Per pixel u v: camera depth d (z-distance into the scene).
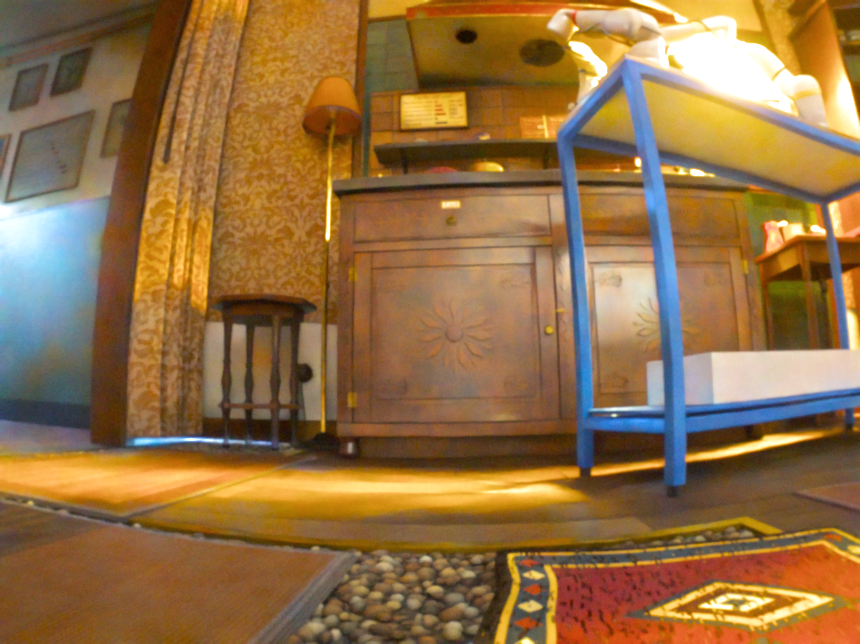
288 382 2.110
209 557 0.477
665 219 0.805
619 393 1.442
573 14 1.336
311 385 2.097
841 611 0.254
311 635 0.330
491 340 1.503
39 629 0.258
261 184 2.255
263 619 0.334
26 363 2.289
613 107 1.040
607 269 1.494
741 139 1.101
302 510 0.765
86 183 2.402
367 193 1.610
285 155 2.263
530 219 1.538
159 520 0.628
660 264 0.799
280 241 2.200
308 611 0.367
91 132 2.457
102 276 1.660
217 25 1.968
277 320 1.781
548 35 1.833
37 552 0.401
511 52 1.967
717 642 0.244
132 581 0.375
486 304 1.520
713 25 1.411
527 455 1.489
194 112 1.851
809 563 0.352
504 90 2.174
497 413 1.469
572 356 1.467
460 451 1.513
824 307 1.806
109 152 2.395
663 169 2.042
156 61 1.790
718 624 0.268
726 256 1.454
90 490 0.749
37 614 0.277
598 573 0.420
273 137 2.285
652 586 0.366
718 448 1.301
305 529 0.645
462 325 1.518
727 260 1.452
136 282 1.604
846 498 0.513
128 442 1.591
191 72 1.820
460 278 1.539
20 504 0.575
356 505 0.816
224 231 2.241
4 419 2.262
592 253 1.505
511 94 2.166
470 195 1.572
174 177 1.746
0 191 2.501
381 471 1.237
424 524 0.682
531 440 1.494
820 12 1.854
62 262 2.345
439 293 1.540
